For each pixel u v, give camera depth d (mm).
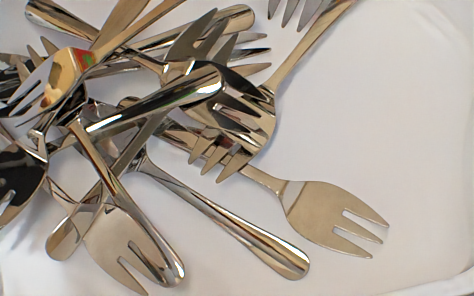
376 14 409
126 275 360
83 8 426
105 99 406
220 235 375
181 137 386
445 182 371
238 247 373
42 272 377
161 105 377
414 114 388
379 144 384
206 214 372
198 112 378
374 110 390
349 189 377
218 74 376
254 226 367
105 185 370
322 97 395
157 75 408
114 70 400
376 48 402
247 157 377
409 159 380
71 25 401
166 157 391
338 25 408
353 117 390
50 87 379
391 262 363
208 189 384
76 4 428
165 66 381
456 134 376
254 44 409
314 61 402
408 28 404
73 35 400
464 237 355
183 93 377
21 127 405
